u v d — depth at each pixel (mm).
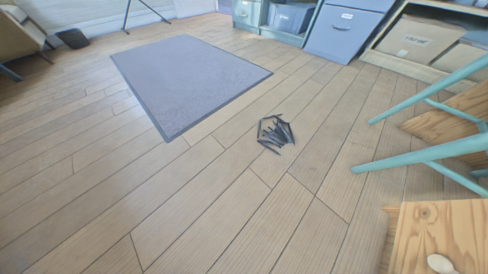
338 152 523
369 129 592
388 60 920
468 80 692
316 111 669
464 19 705
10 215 390
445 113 451
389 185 437
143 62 1044
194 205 413
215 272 318
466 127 427
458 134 452
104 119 657
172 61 1041
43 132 609
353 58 1060
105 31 1593
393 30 819
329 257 330
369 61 1005
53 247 344
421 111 663
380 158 500
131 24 1727
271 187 443
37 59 1192
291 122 624
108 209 406
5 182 457
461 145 229
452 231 216
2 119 674
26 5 1104
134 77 898
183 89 796
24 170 487
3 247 340
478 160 444
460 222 214
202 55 1101
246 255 337
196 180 462
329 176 462
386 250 324
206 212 401
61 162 509
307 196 423
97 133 600
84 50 1279
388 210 376
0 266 313
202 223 383
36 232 364
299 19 1082
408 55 835
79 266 321
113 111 696
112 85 853
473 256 175
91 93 802
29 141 576
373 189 430
